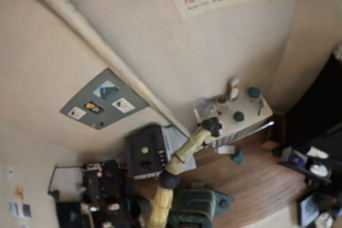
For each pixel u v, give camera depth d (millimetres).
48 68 347
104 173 1033
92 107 646
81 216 737
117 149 1446
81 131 877
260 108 703
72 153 1182
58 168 907
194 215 510
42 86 401
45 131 734
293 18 282
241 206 969
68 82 457
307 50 355
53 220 493
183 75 620
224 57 551
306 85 552
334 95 198
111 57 352
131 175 835
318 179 392
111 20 305
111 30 337
